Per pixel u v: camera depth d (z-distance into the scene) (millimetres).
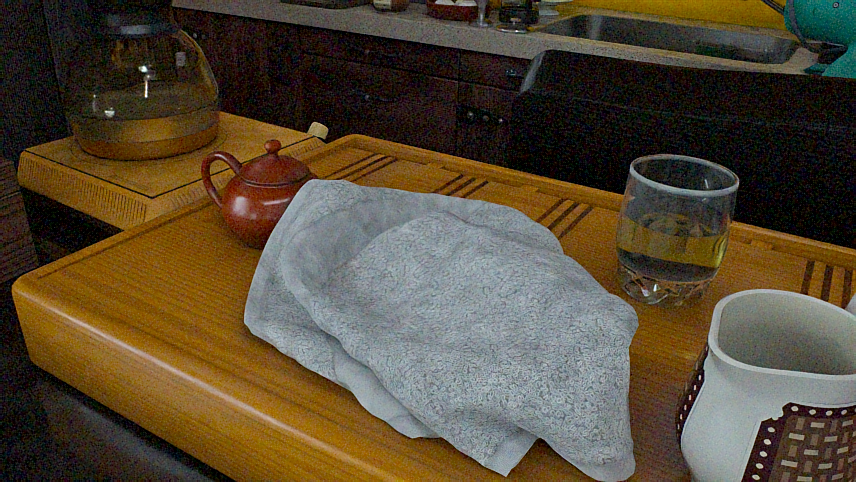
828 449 255
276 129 769
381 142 715
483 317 358
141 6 637
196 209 563
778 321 303
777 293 299
